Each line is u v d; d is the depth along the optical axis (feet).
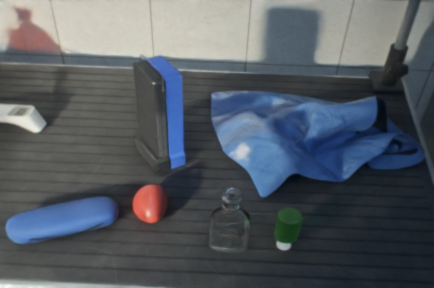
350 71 4.517
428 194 3.286
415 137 3.653
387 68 3.899
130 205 3.162
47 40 4.392
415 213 3.176
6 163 3.378
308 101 3.800
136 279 2.808
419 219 3.142
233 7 4.117
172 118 3.097
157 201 3.003
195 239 3.000
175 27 4.262
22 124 3.520
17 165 3.369
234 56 4.445
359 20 4.163
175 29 4.276
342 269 2.885
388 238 3.041
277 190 3.274
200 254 2.930
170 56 4.466
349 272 2.873
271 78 4.087
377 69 4.492
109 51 4.450
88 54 4.479
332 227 3.083
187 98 3.885
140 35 4.327
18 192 3.211
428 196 3.275
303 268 2.883
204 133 3.626
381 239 3.034
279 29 4.244
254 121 3.472
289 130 3.475
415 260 2.939
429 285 2.829
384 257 2.948
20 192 3.211
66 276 2.809
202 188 3.269
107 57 4.495
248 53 4.419
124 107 3.798
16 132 3.581
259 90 3.977
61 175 3.318
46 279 2.793
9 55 4.514
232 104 3.802
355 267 2.897
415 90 4.640
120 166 3.386
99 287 2.782
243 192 3.258
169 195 3.225
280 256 2.934
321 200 3.229
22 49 4.465
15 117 3.485
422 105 4.758
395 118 3.790
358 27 4.208
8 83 3.959
